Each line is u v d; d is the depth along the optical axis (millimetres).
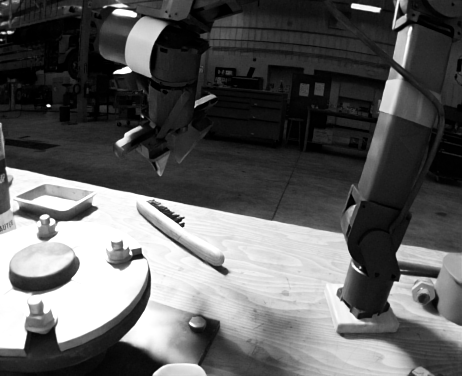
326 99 6495
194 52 284
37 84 16783
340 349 305
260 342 312
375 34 11313
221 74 13674
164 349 275
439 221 3135
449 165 5038
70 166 3871
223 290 397
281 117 6106
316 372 274
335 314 342
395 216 288
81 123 8047
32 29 7580
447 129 5129
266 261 476
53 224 272
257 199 3288
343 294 357
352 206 339
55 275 202
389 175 281
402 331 330
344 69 12177
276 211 3010
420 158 270
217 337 314
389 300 393
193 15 280
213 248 447
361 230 300
